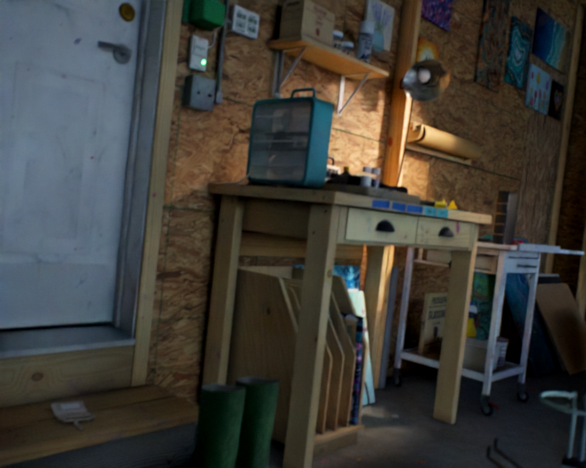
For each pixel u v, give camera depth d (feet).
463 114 11.402
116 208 6.726
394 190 6.901
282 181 6.484
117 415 5.750
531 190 14.112
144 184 6.558
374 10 9.000
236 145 7.410
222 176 7.302
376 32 9.093
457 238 7.906
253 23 7.284
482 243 8.878
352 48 8.265
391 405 8.941
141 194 6.590
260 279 6.928
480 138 12.000
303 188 6.388
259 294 6.929
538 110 13.759
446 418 8.415
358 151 9.188
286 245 8.072
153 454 5.878
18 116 5.844
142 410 5.956
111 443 5.520
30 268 6.092
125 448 5.636
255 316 6.959
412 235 7.100
